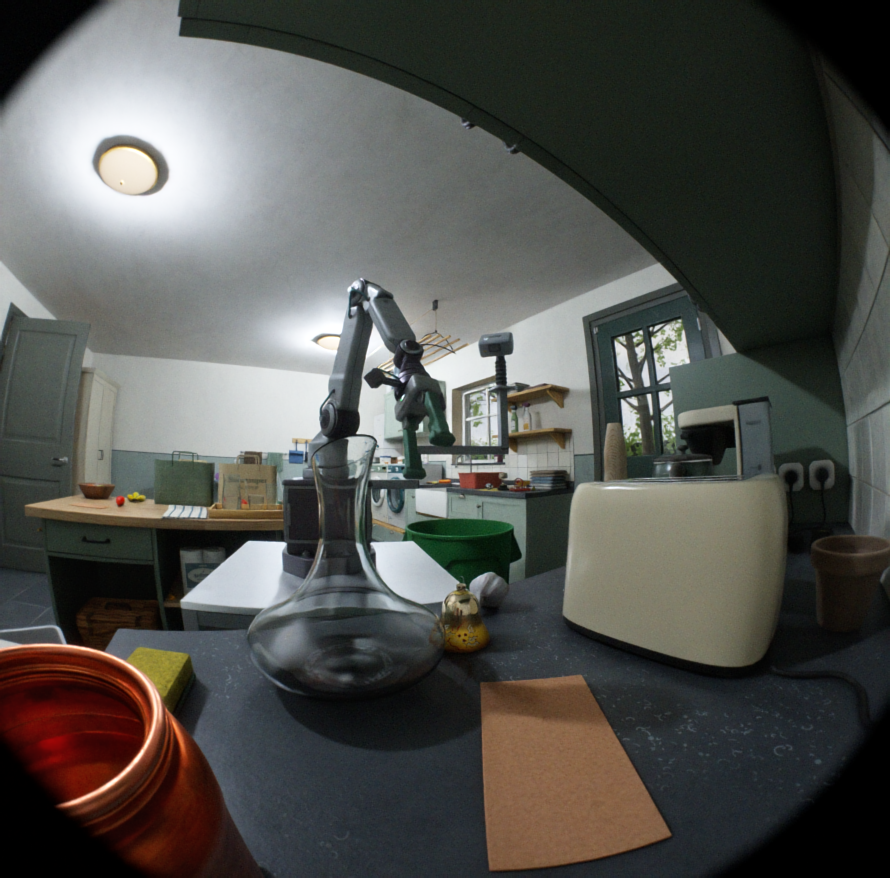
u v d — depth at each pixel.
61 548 0.851
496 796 0.129
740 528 0.216
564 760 0.154
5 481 1.466
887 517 0.202
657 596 0.271
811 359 0.608
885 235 0.110
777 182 0.224
